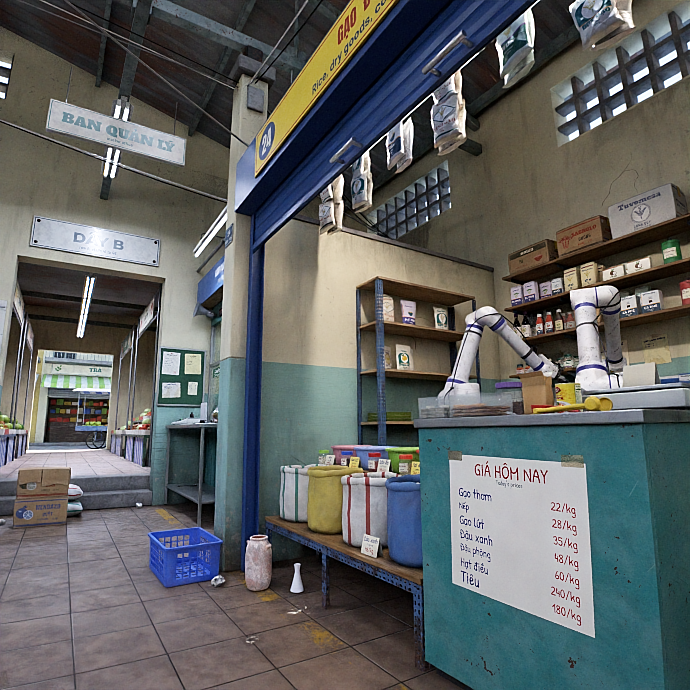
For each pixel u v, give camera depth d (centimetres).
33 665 146.9
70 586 226.7
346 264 341.5
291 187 247.4
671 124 306.9
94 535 341.8
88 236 491.2
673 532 98.3
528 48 172.3
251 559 225.2
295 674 145.4
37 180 473.6
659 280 307.1
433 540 148.1
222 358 288.0
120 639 168.8
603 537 101.9
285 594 219.3
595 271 326.0
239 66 308.7
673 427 105.8
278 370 297.9
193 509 462.0
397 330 340.3
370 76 179.5
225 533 258.1
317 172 221.3
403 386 352.5
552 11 358.8
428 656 144.7
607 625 98.9
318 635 174.2
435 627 143.4
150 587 228.1
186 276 545.9
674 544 97.8
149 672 145.3
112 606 201.3
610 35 148.9
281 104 233.6
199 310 519.6
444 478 146.6
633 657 93.5
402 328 333.7
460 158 486.1
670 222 279.7
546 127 395.8
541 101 402.3
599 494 103.8
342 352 327.1
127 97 349.1
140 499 480.5
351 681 141.0
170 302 530.8
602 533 102.2
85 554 287.8
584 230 331.3
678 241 280.9
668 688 88.4
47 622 182.1
